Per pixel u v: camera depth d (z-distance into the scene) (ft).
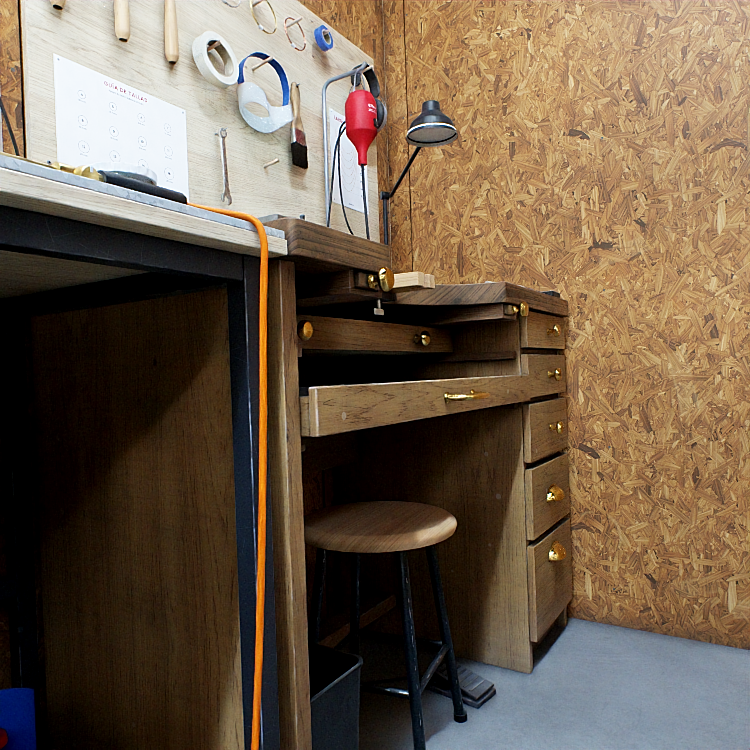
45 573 3.376
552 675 4.760
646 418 5.434
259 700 2.155
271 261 2.426
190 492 2.720
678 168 5.241
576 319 5.737
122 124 3.877
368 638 5.541
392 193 6.102
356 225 6.119
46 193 1.520
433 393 3.321
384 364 5.391
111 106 3.814
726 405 5.098
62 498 3.266
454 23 6.316
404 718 4.239
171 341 2.760
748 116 4.958
